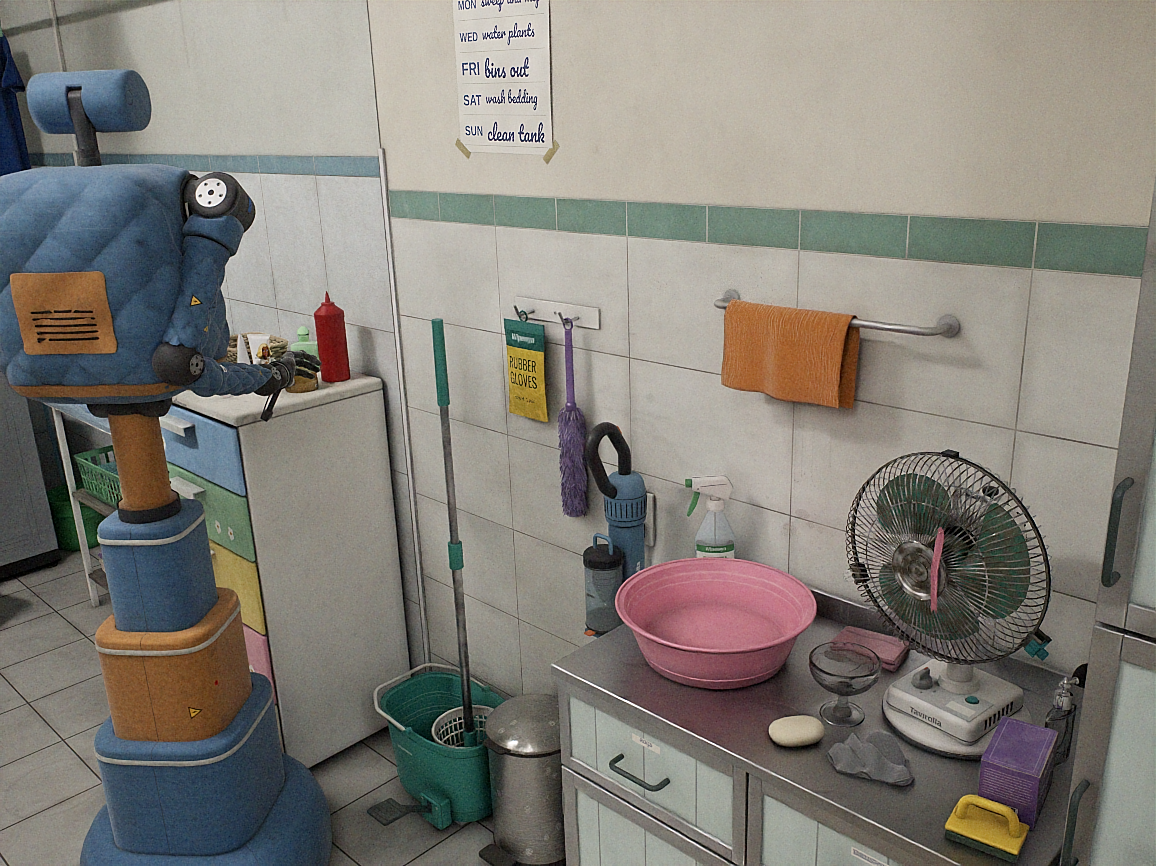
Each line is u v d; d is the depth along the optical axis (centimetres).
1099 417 148.5
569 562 242.0
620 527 208.1
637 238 202.2
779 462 191.3
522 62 212.3
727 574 192.0
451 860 249.6
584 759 181.2
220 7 290.3
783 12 168.2
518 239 226.6
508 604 263.6
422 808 255.2
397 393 274.0
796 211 175.4
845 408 178.3
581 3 197.7
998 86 147.3
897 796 141.9
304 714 278.6
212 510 267.3
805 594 178.9
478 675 281.8
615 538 209.6
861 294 170.6
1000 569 138.4
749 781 152.8
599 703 173.5
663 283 200.3
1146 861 117.0
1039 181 146.5
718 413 198.7
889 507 144.8
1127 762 115.7
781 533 195.1
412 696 282.3
